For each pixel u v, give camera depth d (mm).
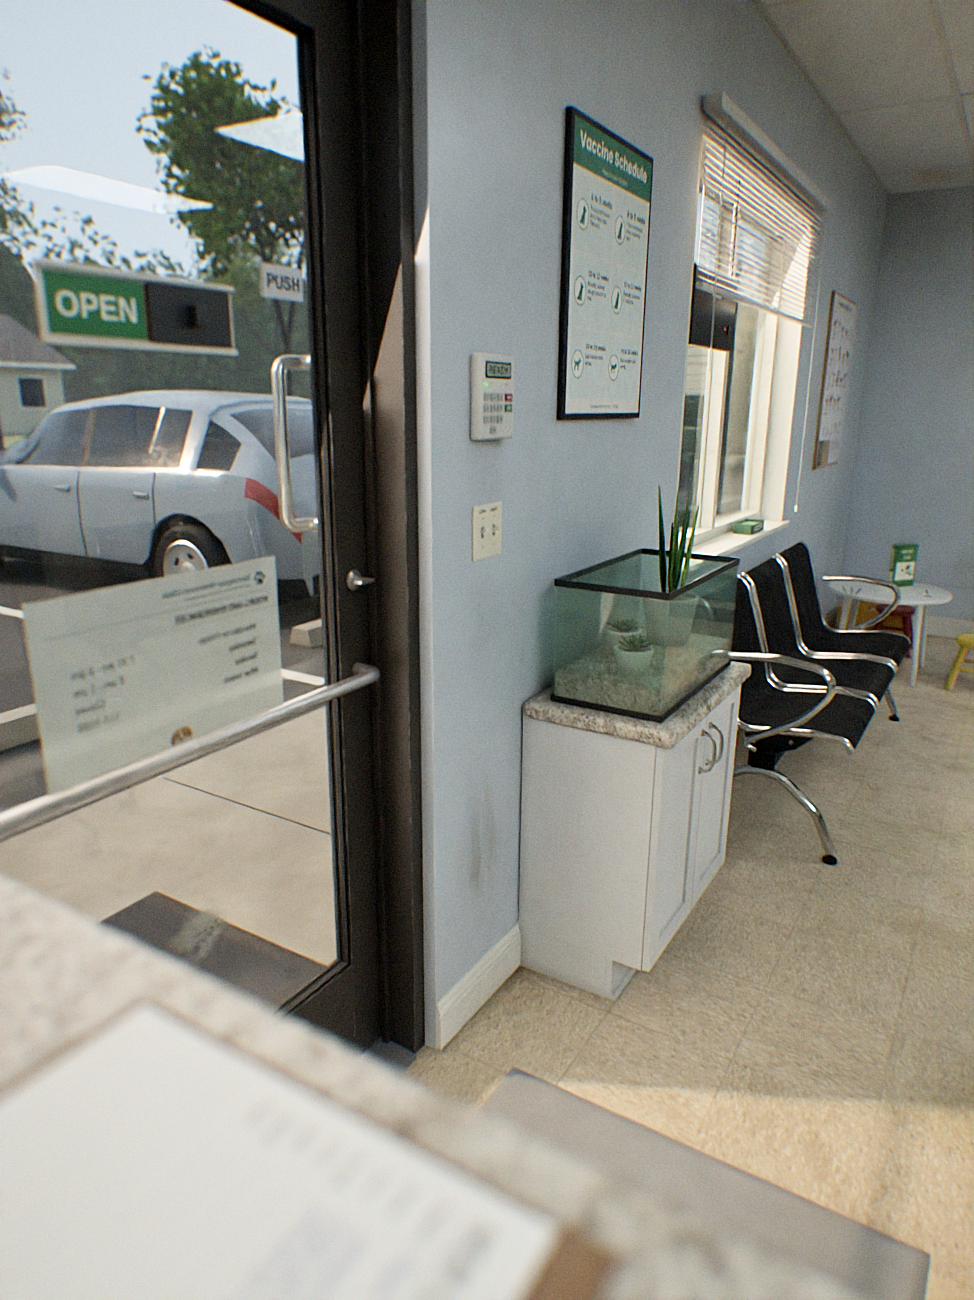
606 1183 412
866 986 2216
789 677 3403
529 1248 375
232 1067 474
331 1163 415
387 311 1551
